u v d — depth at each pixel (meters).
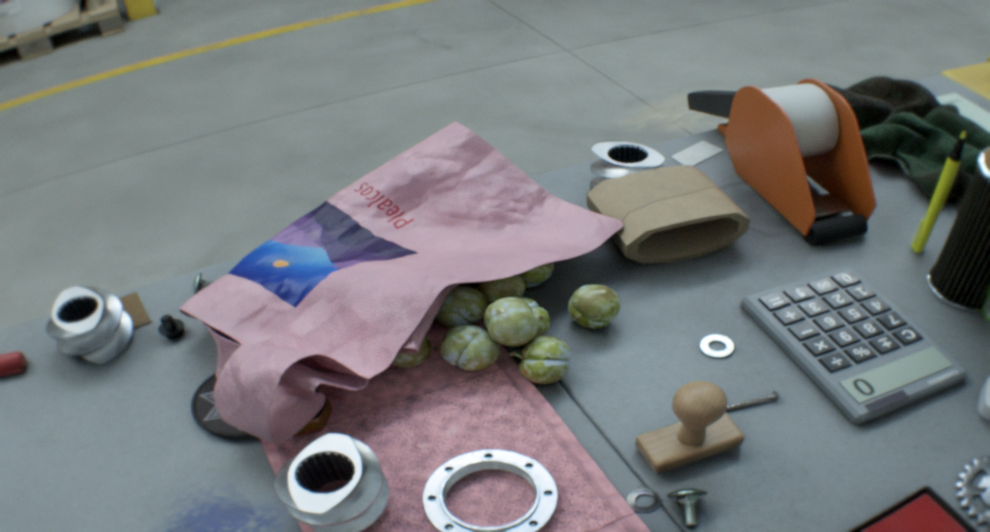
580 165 0.798
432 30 3.145
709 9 3.246
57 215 2.290
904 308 0.630
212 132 2.607
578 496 0.507
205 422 0.559
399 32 3.145
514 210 0.695
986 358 0.584
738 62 2.859
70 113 2.794
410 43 3.058
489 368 0.594
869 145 0.788
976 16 3.268
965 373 0.560
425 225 0.692
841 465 0.519
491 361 0.578
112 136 2.634
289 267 0.643
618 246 0.670
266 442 0.547
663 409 0.564
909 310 0.628
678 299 0.649
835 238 0.688
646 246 0.686
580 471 0.522
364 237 0.679
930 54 2.932
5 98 2.958
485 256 0.635
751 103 0.706
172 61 3.071
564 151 2.427
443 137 0.707
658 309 0.641
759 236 0.706
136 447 0.548
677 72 2.803
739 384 0.579
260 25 3.291
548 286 0.666
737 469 0.522
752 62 2.859
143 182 2.399
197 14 3.456
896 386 0.552
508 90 2.731
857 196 0.696
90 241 2.183
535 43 3.014
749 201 0.745
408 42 3.066
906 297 0.640
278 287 0.601
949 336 0.604
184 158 2.492
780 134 0.675
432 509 0.493
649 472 0.524
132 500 0.513
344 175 2.373
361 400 0.575
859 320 0.604
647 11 3.234
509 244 0.657
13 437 0.553
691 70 2.814
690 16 3.189
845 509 0.492
